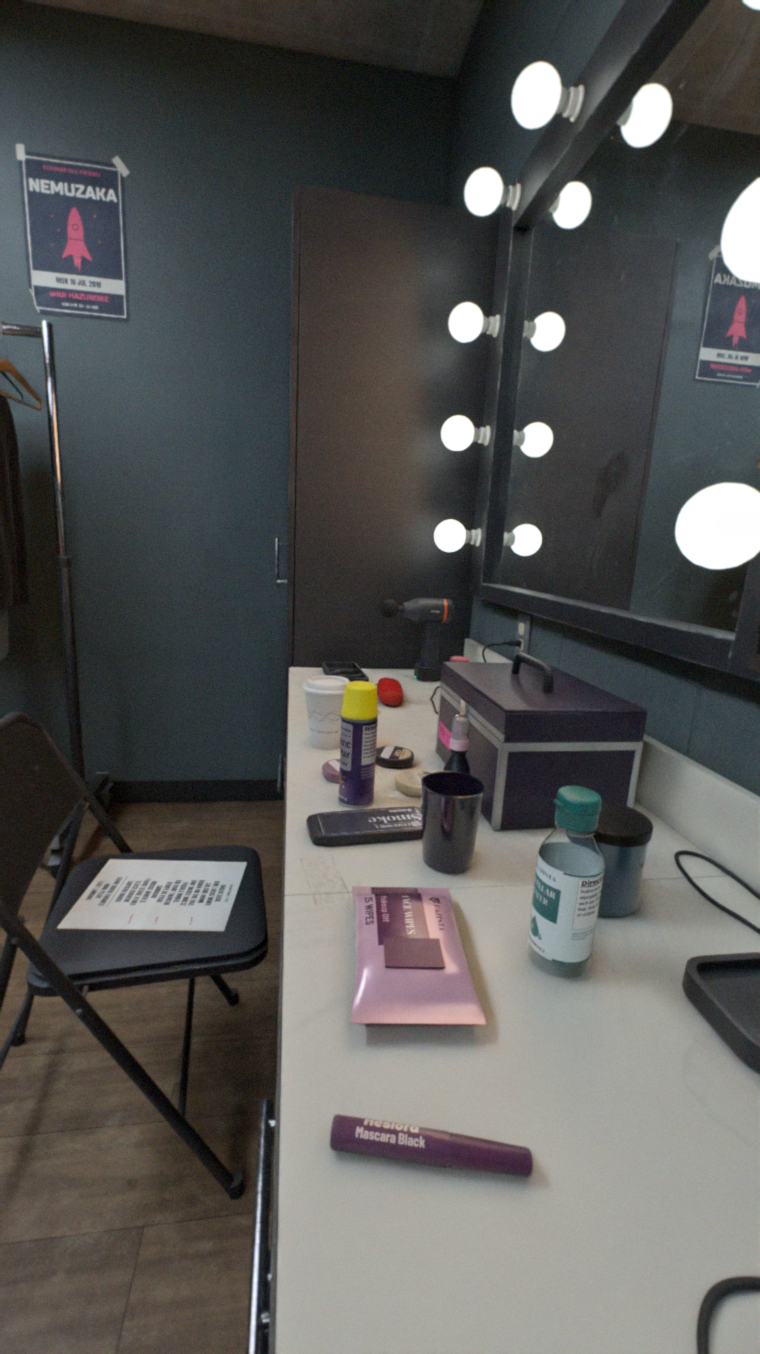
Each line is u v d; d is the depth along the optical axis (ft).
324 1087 1.287
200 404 7.020
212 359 6.929
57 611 7.313
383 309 5.010
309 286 4.886
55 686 7.517
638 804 2.855
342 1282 0.949
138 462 7.063
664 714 2.774
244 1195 3.291
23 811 3.221
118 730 7.767
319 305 4.930
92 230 6.454
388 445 5.272
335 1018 1.476
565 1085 1.322
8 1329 2.692
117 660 7.558
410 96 6.621
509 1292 0.947
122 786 7.935
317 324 4.961
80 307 6.602
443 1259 0.987
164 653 7.627
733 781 2.338
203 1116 3.728
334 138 6.604
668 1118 1.256
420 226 4.908
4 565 6.334
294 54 6.371
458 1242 1.012
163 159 6.411
